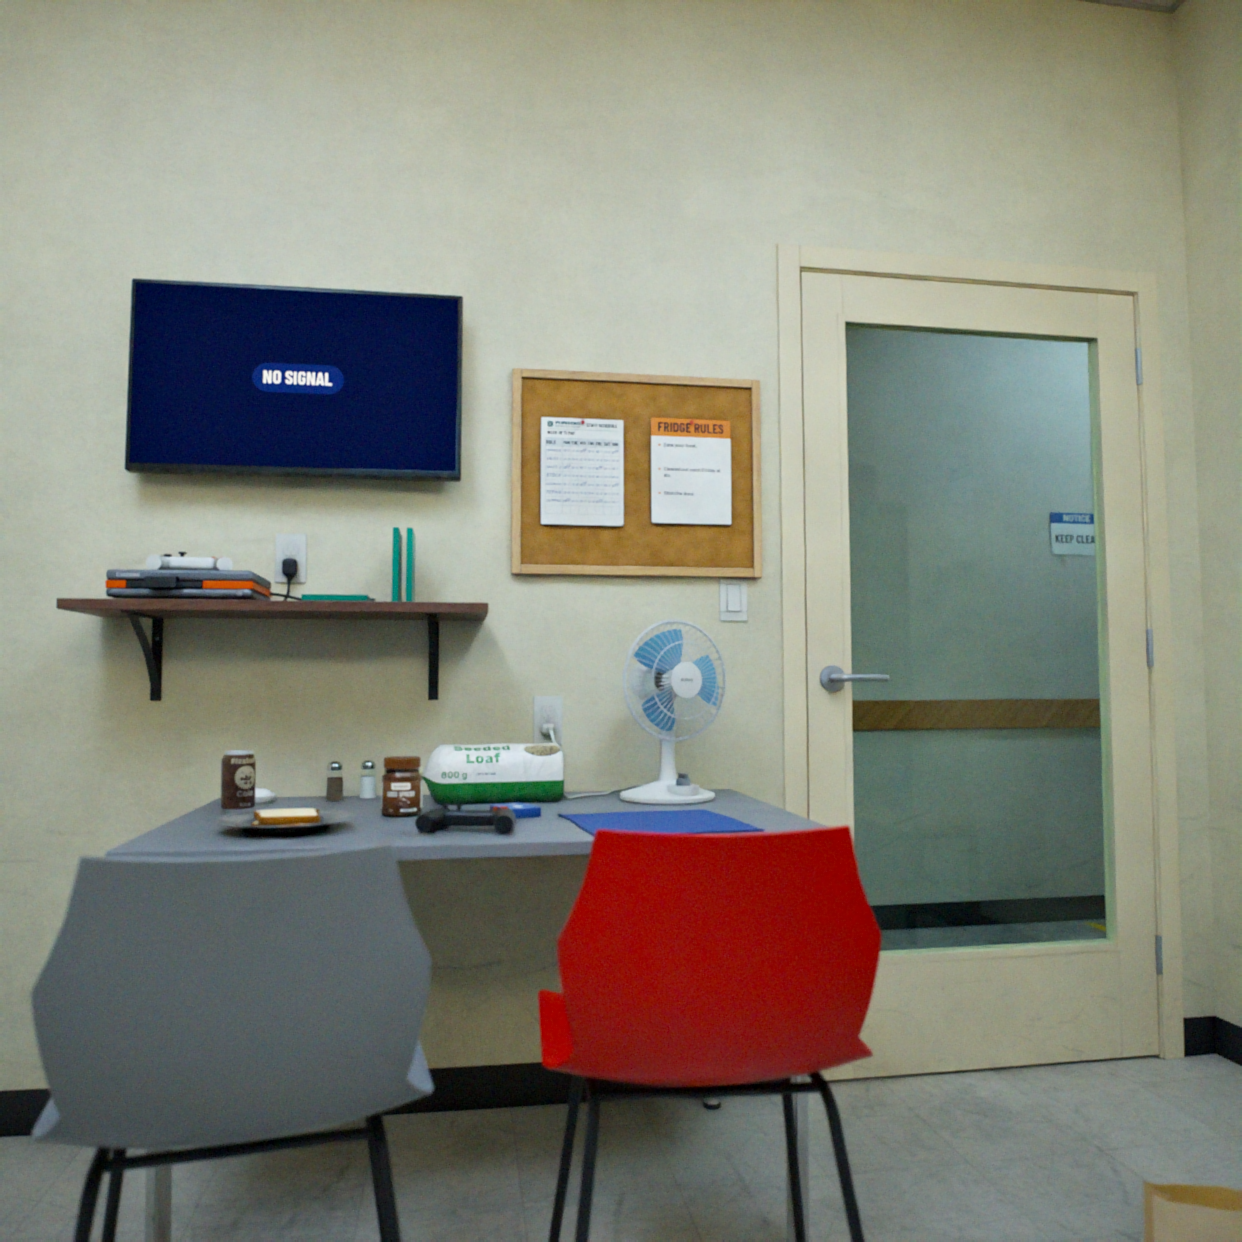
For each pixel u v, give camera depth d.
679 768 2.456
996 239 2.691
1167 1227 1.316
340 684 2.339
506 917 2.366
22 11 2.320
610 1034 1.279
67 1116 1.083
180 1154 1.176
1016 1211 1.856
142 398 2.229
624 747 2.437
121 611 2.061
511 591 2.418
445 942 2.339
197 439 2.242
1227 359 2.629
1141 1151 2.089
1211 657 2.681
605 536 2.447
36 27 2.323
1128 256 2.754
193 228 2.352
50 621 2.245
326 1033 1.134
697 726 2.470
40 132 2.310
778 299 2.567
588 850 1.658
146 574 2.045
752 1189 1.949
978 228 2.684
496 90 2.493
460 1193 1.935
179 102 2.366
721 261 2.559
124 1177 1.986
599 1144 2.145
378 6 2.459
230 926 1.087
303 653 2.330
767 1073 1.310
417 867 2.340
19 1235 1.767
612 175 2.528
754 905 1.265
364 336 2.317
